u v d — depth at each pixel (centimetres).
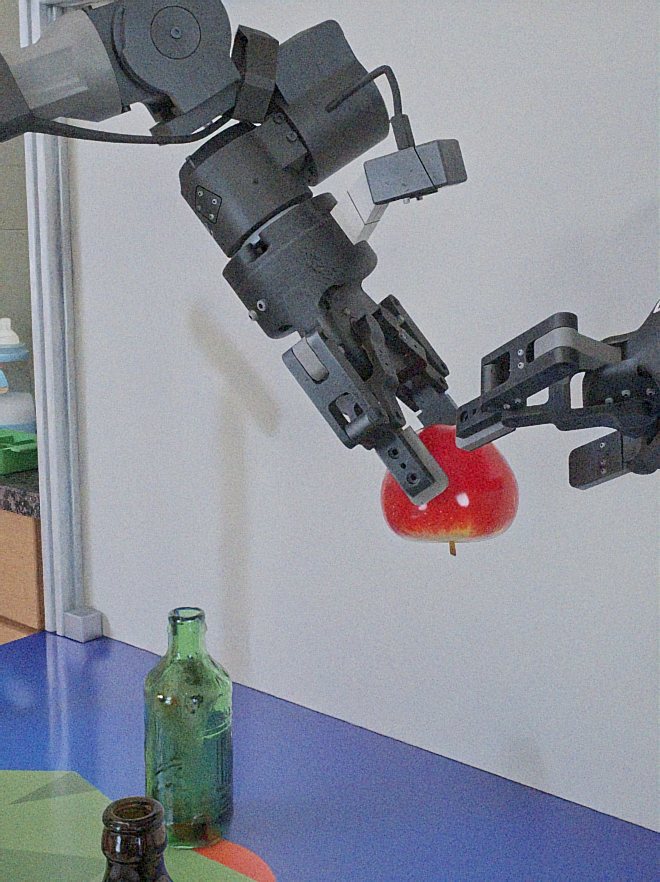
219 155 61.4
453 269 86.5
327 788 88.4
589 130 78.1
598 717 84.1
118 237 109.7
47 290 112.8
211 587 108.4
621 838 81.5
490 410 52.9
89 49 58.0
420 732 94.9
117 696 105.0
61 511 117.3
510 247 83.2
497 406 52.7
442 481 59.9
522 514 85.7
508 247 83.3
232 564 106.2
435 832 82.2
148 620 115.0
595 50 77.0
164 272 106.4
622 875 77.0
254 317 62.9
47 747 94.9
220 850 79.8
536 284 82.3
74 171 112.4
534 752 88.0
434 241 87.2
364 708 98.4
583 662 84.2
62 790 87.9
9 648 116.3
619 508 80.6
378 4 87.3
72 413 116.8
